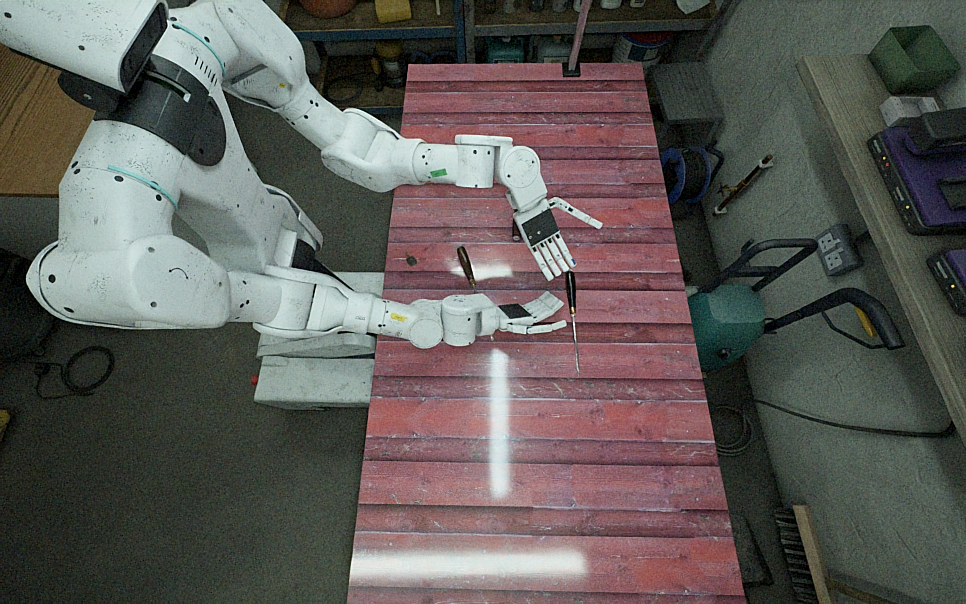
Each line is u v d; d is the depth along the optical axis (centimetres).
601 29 179.9
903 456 108.9
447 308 82.6
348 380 137.0
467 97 128.7
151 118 46.5
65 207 42.8
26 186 119.9
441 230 110.2
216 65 55.8
